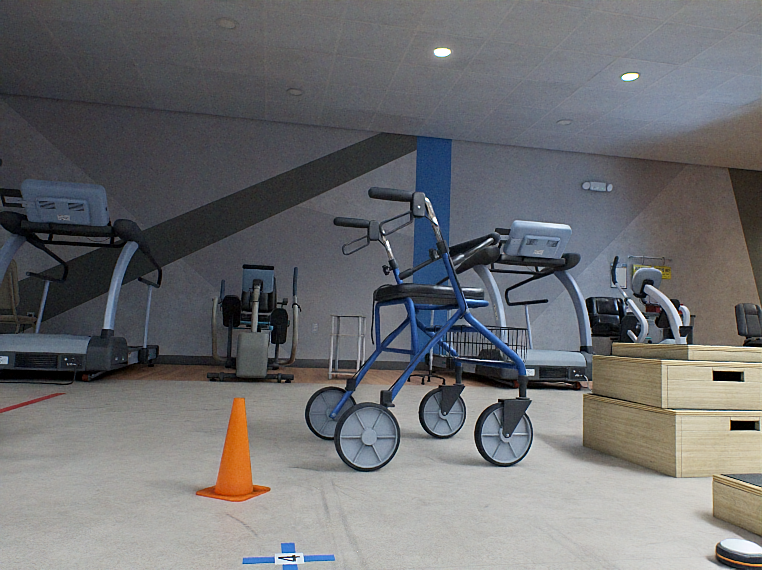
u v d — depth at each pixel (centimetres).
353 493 147.0
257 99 631.3
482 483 161.9
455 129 700.9
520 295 735.7
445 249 183.4
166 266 657.2
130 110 663.6
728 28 458.2
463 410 235.0
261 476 160.9
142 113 665.9
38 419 243.3
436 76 560.6
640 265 764.6
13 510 124.2
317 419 219.0
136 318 646.6
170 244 659.9
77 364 401.2
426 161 726.4
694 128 670.3
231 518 124.0
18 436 205.3
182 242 662.6
